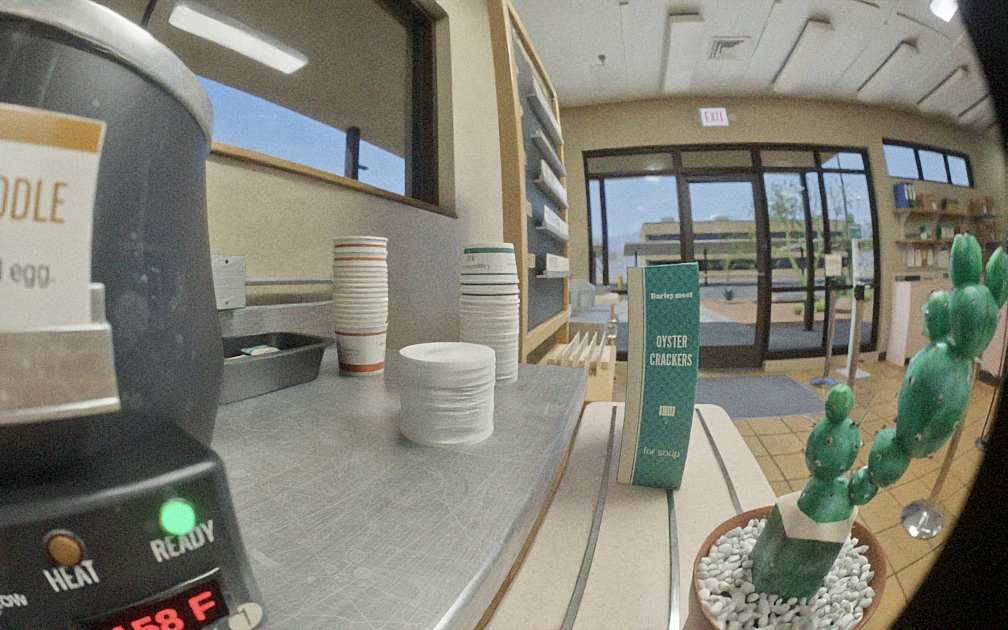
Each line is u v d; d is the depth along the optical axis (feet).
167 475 0.256
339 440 1.112
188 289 0.477
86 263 0.217
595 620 0.457
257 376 1.469
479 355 1.199
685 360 0.918
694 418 1.414
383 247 2.017
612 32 7.391
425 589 0.467
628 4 6.091
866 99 4.749
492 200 6.170
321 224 2.778
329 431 1.181
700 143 9.823
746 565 0.250
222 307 1.771
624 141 11.226
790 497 0.247
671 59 7.528
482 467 0.935
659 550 0.628
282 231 2.446
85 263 0.217
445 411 1.087
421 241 4.086
